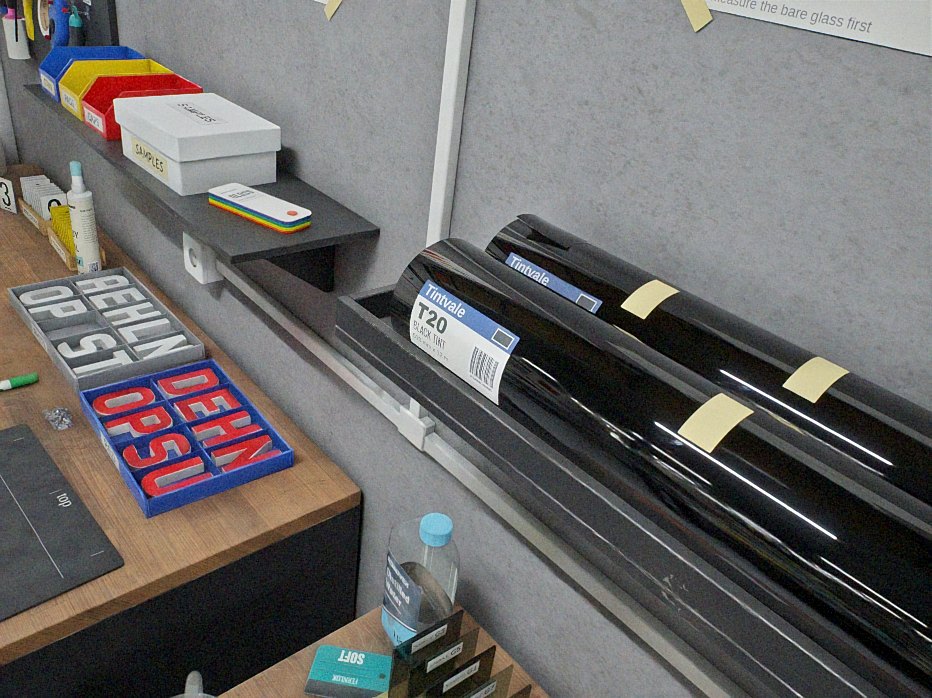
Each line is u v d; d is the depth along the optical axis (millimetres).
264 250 949
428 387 635
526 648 1045
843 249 588
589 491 520
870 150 556
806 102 582
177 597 1107
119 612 1049
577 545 911
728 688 772
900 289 564
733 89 623
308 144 1144
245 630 1242
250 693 956
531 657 1041
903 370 577
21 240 1908
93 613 1019
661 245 714
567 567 907
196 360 1539
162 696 1183
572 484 531
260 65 1192
